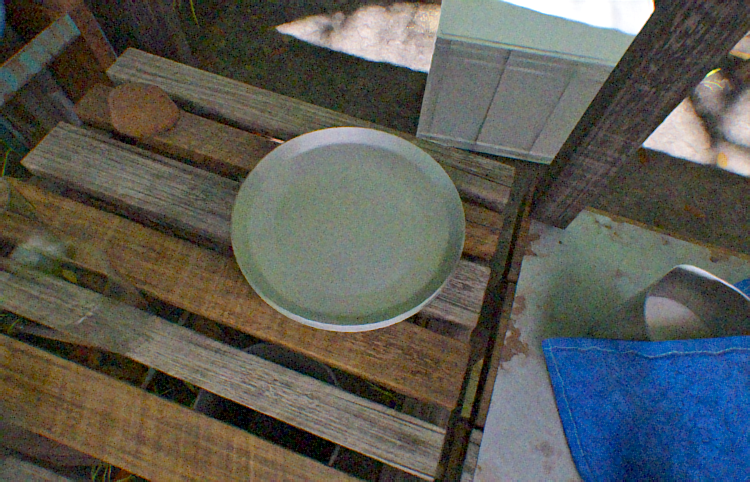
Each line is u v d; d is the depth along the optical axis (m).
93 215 0.389
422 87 1.648
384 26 1.802
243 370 0.334
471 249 0.402
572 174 0.371
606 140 0.330
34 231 0.379
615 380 0.320
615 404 0.331
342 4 1.855
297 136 0.410
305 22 1.789
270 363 0.337
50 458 0.541
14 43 0.693
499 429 0.350
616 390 0.324
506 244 1.350
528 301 0.402
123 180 0.408
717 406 0.268
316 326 0.332
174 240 0.382
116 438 0.308
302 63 1.676
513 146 1.467
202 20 1.747
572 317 0.397
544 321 0.394
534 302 0.402
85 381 0.324
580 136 0.348
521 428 0.351
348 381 1.136
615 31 1.190
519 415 0.355
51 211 0.389
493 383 0.368
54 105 0.867
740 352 0.277
